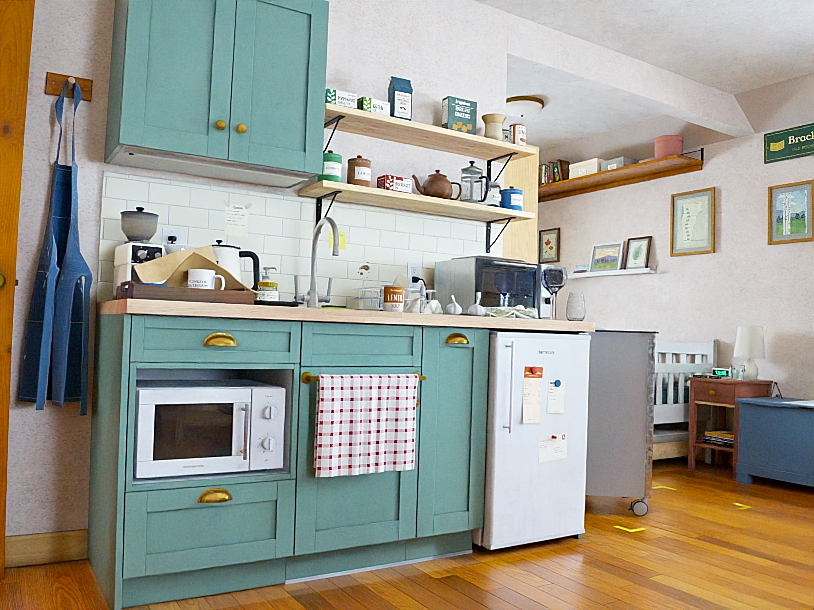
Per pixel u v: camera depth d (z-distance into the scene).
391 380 2.309
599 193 5.746
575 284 5.935
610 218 5.633
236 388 2.130
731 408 4.634
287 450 2.217
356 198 2.854
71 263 2.234
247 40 2.394
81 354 2.324
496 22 3.399
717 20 3.409
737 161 4.677
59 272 2.351
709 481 4.084
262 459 2.160
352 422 2.230
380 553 2.423
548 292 3.034
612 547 2.740
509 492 2.598
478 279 2.830
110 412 2.058
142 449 1.971
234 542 2.092
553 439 2.718
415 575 2.363
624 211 5.511
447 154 3.231
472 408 2.561
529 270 2.981
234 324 2.095
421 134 2.948
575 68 3.681
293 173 2.534
